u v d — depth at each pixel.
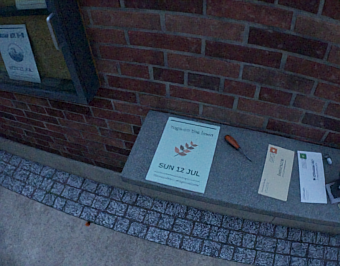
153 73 1.039
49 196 1.987
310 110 0.910
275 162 0.991
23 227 1.844
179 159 1.041
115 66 1.072
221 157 1.033
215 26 0.798
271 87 0.906
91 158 1.783
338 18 0.611
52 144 1.822
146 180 1.005
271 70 0.851
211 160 1.025
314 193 0.892
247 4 0.702
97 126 1.464
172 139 1.099
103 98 1.261
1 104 1.647
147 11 0.836
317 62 0.756
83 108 1.367
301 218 0.864
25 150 2.064
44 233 1.811
